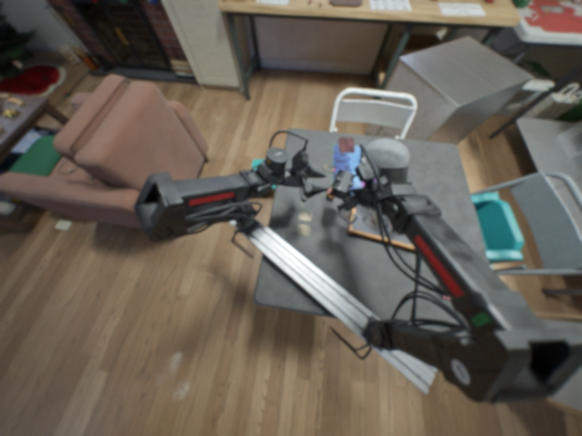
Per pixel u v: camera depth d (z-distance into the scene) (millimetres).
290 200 801
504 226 831
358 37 1973
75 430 1046
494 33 1342
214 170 1748
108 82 952
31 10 2200
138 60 2221
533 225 823
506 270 830
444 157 880
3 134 1347
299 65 2295
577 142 1428
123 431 1041
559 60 1898
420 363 537
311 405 1072
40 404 1094
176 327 1240
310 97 2138
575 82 2037
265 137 1903
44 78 2324
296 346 1187
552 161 1452
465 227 740
